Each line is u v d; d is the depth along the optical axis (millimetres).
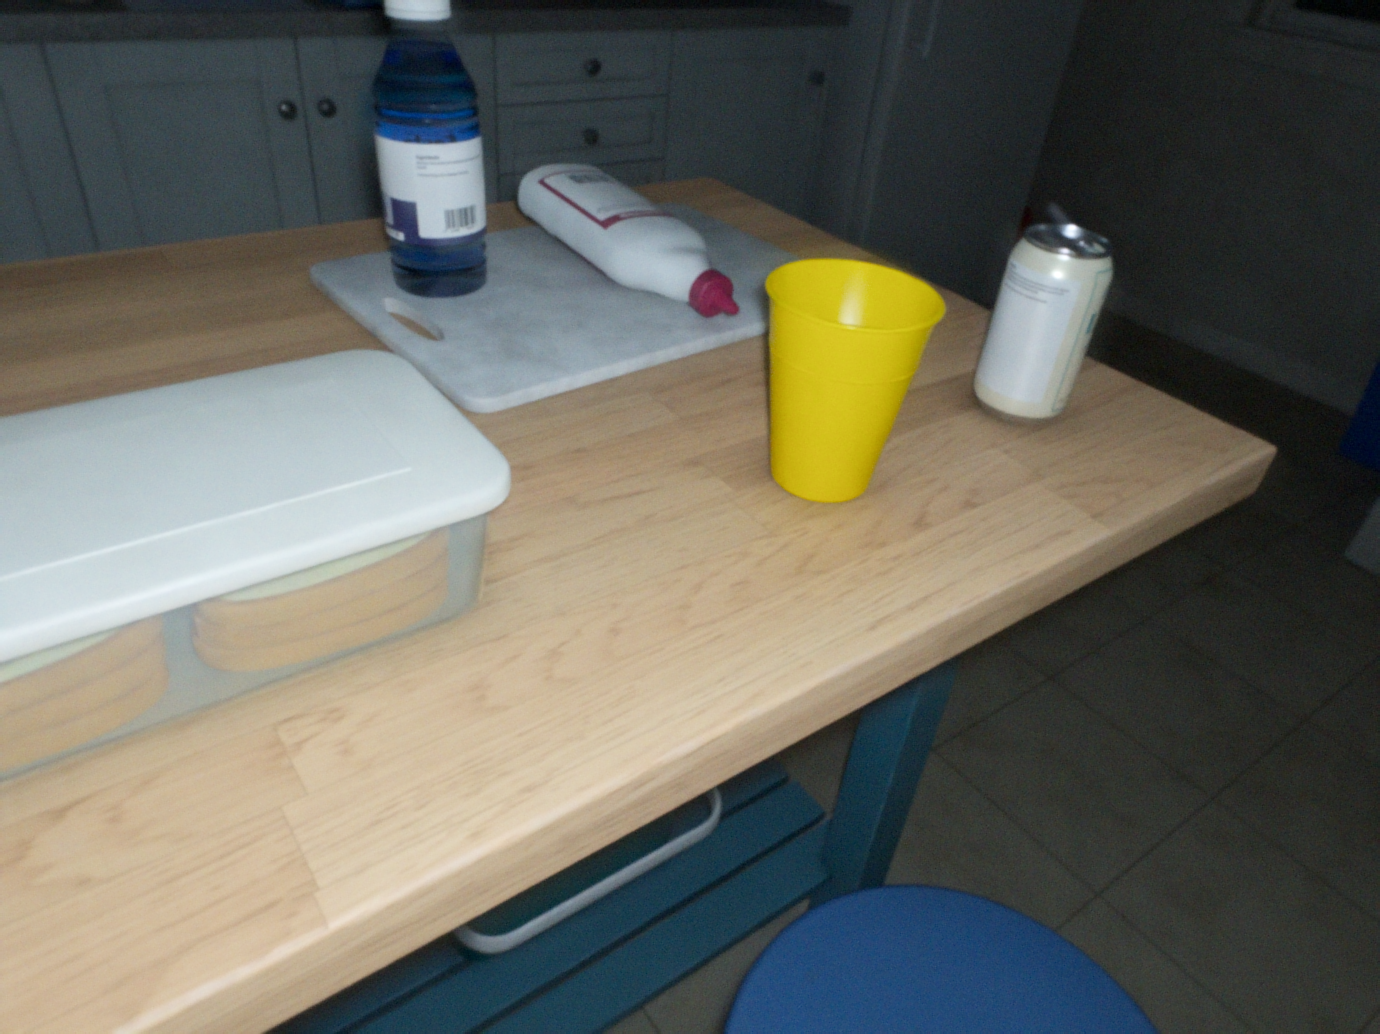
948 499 576
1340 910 1451
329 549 368
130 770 367
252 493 382
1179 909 1427
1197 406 2825
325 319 697
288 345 659
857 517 551
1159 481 616
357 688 411
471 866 352
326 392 452
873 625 475
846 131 2628
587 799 377
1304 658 1927
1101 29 3143
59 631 321
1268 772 1667
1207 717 1764
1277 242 2907
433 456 418
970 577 515
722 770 429
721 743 416
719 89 2344
